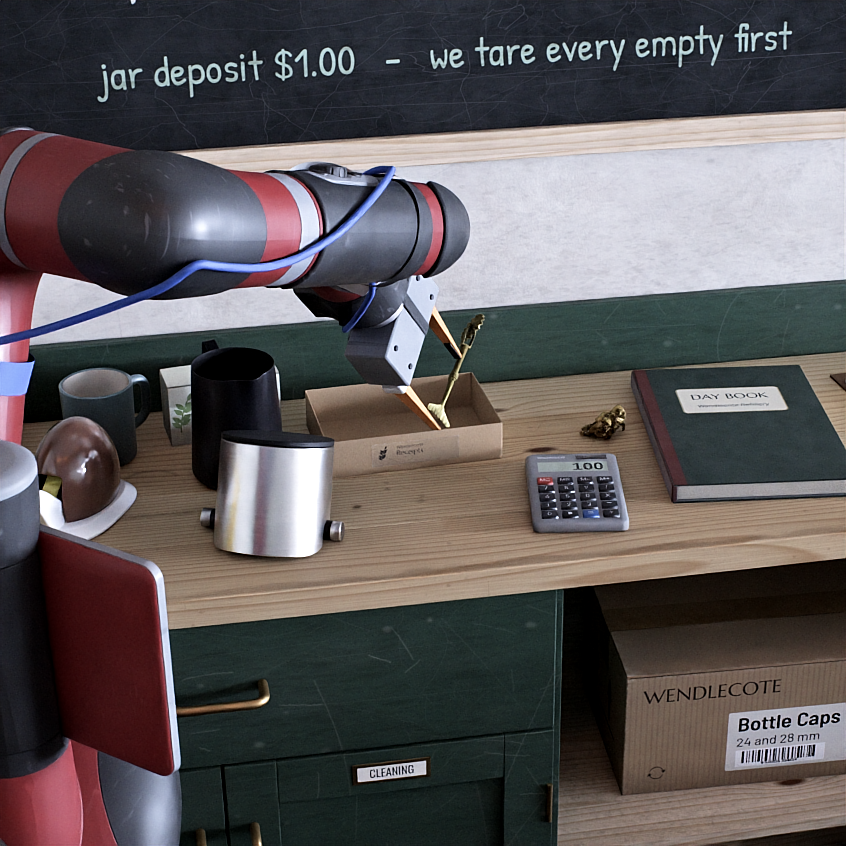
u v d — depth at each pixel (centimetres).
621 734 215.5
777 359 231.6
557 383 226.1
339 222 144.2
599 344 226.6
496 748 198.0
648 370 223.7
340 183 147.7
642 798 217.5
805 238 227.0
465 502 199.5
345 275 148.9
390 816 200.4
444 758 197.4
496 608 190.1
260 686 188.0
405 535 193.3
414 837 202.3
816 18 213.3
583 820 214.0
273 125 207.9
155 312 216.6
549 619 191.9
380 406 217.8
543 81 211.0
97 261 130.7
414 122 210.6
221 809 195.3
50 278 212.5
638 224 222.3
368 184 151.5
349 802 198.7
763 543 191.2
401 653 190.6
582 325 225.1
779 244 226.7
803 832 258.0
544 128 212.7
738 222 224.5
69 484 192.2
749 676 212.4
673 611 222.5
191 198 129.5
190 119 205.9
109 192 129.4
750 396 216.8
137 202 128.4
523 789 201.1
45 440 193.6
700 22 211.1
